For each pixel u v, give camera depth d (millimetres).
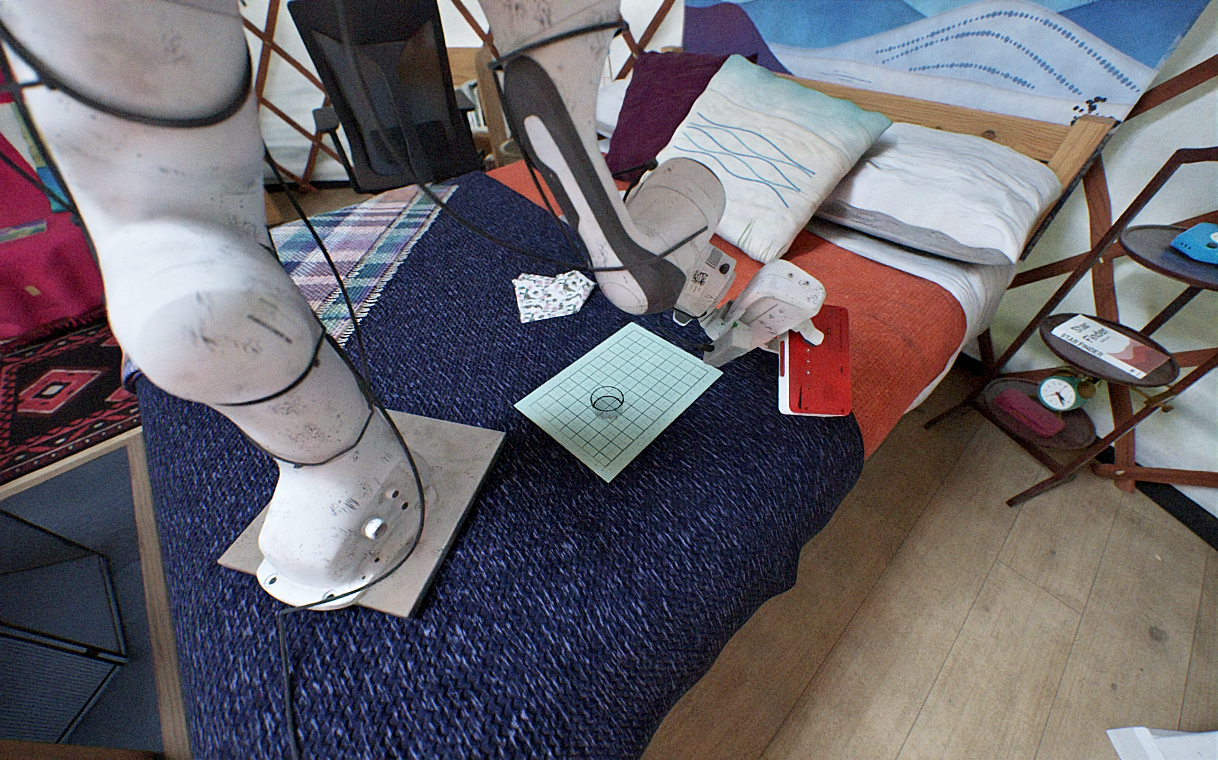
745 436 675
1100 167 1124
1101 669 983
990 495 1288
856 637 1033
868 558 1163
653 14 1852
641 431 681
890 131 1109
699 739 906
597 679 475
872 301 929
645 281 419
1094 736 902
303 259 1049
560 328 867
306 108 2574
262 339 296
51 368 1719
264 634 491
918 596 1095
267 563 521
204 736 451
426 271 1022
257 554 538
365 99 258
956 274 1021
